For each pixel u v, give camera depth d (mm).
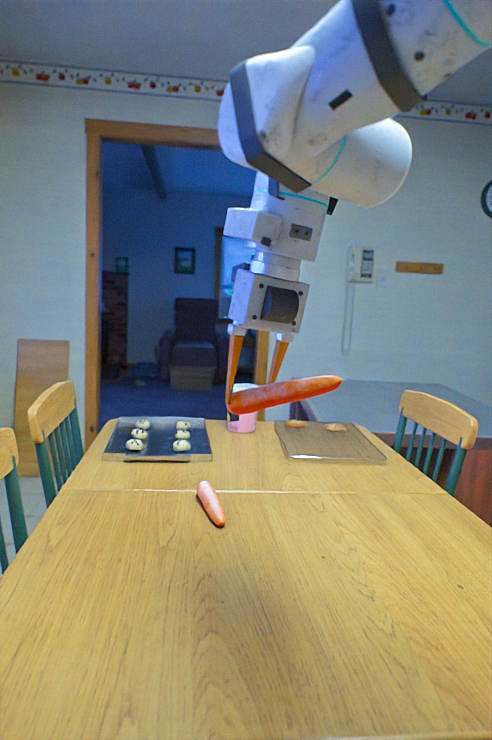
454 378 3621
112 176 6789
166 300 7831
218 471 1263
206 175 6457
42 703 537
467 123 3383
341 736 515
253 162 507
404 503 1121
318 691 572
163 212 7649
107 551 853
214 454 1395
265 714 537
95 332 3327
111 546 870
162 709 537
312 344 3490
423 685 589
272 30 2613
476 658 639
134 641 638
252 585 774
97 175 3196
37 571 783
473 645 663
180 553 858
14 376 3331
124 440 1477
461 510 1098
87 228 3234
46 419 1205
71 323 3319
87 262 3262
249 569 819
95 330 3325
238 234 676
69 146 3171
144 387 6493
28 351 3278
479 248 3509
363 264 3404
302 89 471
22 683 562
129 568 804
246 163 523
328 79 454
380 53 418
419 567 852
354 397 2492
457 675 608
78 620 673
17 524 984
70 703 538
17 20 2642
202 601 728
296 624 687
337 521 1013
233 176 6437
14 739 493
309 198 655
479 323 3583
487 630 695
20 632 644
